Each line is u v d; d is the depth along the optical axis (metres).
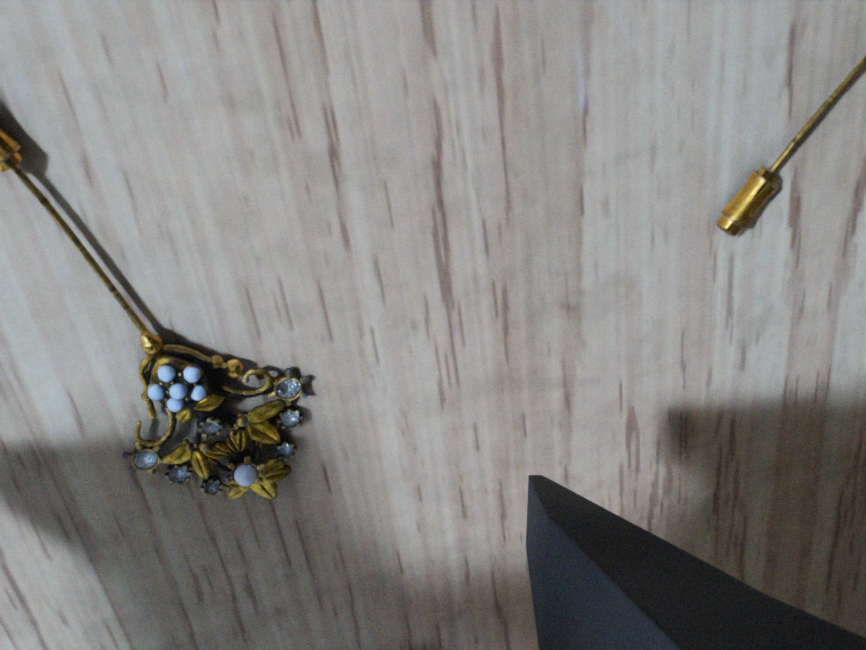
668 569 0.071
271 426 0.128
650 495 0.155
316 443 0.134
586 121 0.118
